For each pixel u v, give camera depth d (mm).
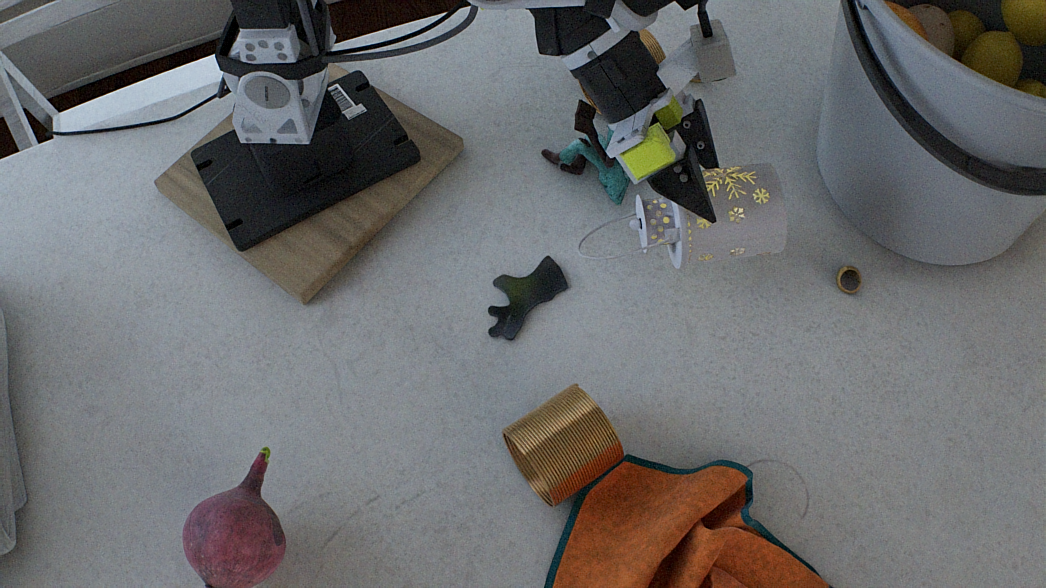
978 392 679
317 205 760
